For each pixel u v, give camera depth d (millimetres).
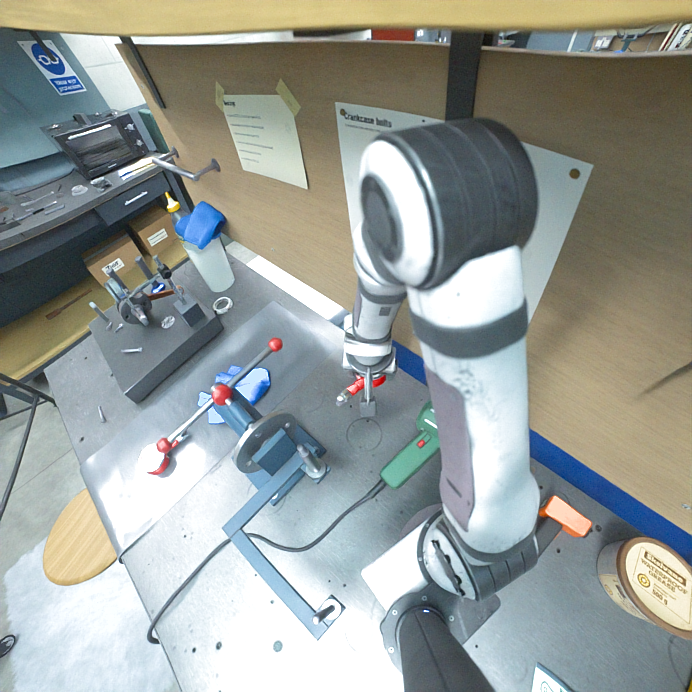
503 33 4158
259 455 431
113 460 648
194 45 436
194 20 147
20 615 1183
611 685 395
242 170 604
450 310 142
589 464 461
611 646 416
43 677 1072
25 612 1186
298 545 542
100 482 613
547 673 402
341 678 418
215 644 449
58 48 1607
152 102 668
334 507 580
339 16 99
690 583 397
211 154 645
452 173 110
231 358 797
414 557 368
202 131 602
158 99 626
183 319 798
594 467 456
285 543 544
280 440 446
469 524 203
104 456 653
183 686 423
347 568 515
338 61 305
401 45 254
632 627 426
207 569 517
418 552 369
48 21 284
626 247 242
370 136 352
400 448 640
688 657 408
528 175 118
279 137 457
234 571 515
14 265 1463
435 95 269
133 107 1959
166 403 731
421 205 112
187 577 509
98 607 1172
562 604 449
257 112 447
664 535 613
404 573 357
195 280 994
